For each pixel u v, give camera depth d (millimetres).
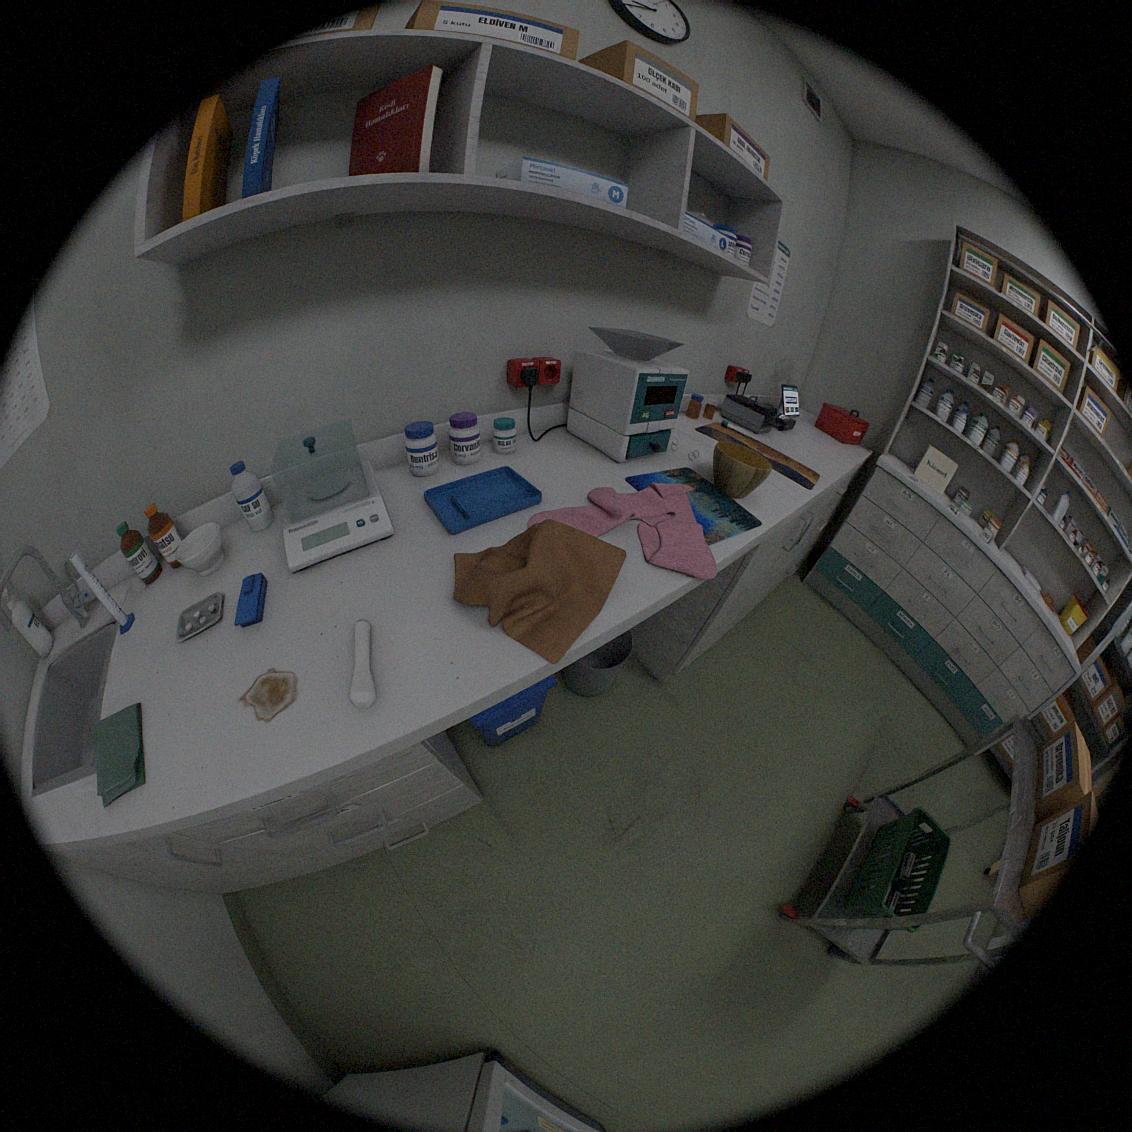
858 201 700
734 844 853
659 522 610
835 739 1124
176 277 183
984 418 715
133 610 322
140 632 299
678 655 1192
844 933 394
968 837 517
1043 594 572
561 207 416
